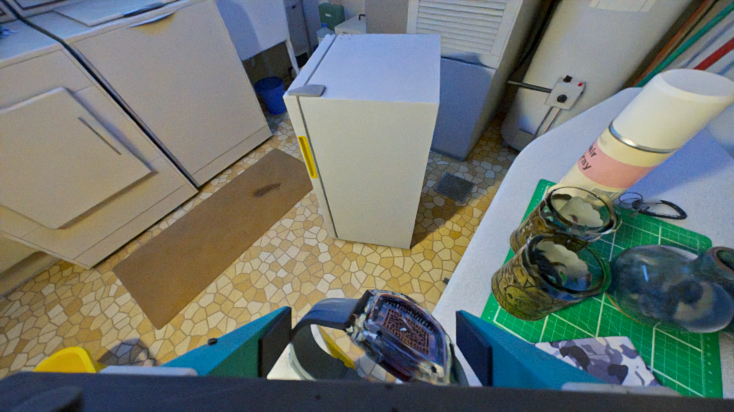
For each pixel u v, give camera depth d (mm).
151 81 1246
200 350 74
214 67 1443
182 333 1157
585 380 61
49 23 1117
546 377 62
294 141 1976
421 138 744
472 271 346
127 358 1110
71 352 908
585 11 1090
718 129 657
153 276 1336
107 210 1307
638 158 273
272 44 1823
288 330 116
